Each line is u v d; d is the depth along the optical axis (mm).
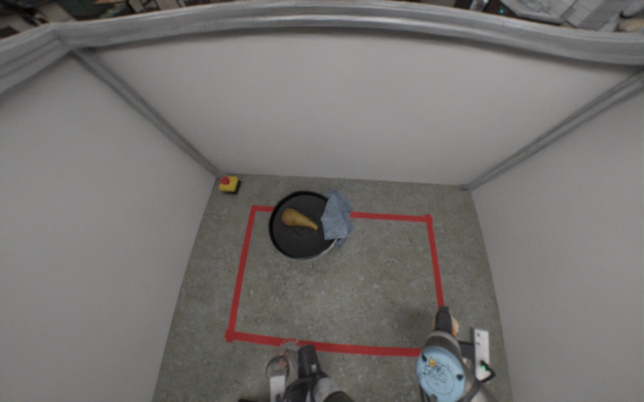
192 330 584
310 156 677
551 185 457
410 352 560
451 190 803
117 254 420
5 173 240
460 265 671
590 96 333
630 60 246
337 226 590
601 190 343
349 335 584
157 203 538
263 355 559
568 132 406
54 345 296
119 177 419
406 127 505
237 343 572
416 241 711
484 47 289
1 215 239
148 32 267
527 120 426
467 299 621
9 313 251
